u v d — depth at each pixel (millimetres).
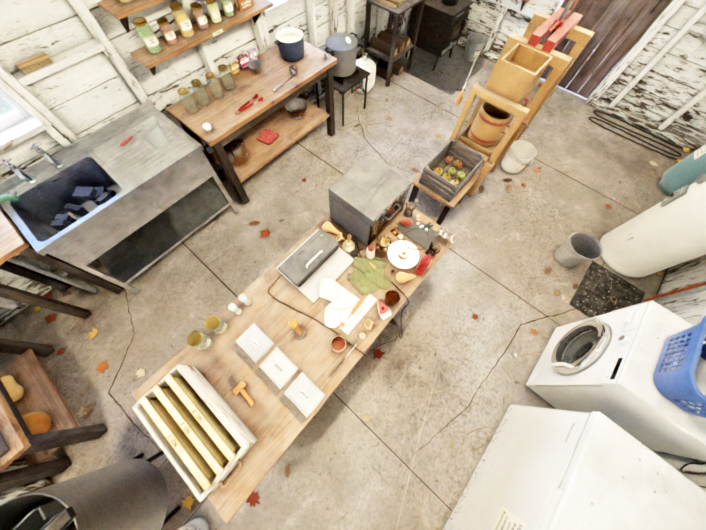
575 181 3128
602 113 3628
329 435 2050
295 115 3062
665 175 3016
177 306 2448
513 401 2165
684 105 3182
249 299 1626
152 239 2506
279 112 3107
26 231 1731
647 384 1451
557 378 1915
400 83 3834
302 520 1843
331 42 2840
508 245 2761
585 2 3158
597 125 3528
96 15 1763
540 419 1719
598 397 1662
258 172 3116
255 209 2901
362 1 3334
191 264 2623
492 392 2190
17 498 1117
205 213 2634
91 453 1982
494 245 2759
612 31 3172
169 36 1912
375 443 2033
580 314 2471
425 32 3668
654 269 2439
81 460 1964
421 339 2357
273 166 3157
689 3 2734
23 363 2047
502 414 2125
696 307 2128
